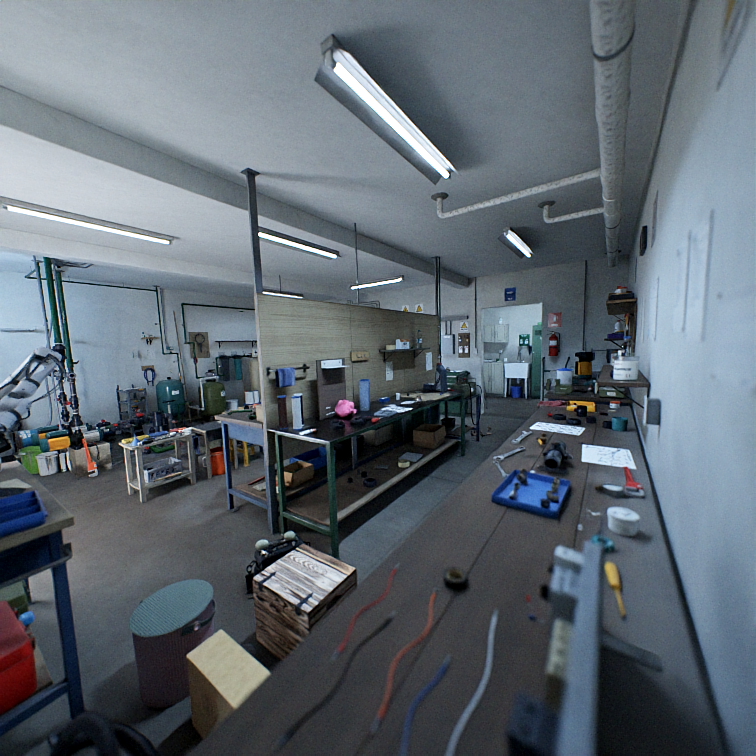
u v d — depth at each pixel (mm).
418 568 884
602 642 651
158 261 4250
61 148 1703
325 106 1705
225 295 7468
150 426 5469
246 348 7936
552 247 4461
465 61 1464
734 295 548
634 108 1807
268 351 2459
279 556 1985
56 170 2225
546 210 3009
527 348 8456
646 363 1898
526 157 2243
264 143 1993
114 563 2287
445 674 602
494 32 1333
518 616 722
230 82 1536
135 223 3164
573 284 5413
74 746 1215
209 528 2686
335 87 1487
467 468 3768
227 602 1896
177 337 6600
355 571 1641
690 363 841
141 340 6169
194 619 1385
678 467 937
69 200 2659
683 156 1058
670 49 1448
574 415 2576
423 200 2854
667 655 626
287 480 2909
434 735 510
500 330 8532
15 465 1844
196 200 2325
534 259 5091
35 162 2128
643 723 519
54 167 2189
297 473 2933
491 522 1096
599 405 2925
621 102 1348
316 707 551
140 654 1334
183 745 1224
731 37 628
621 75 1203
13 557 1199
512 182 2588
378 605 764
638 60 1497
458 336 6630
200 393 6662
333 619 729
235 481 3622
